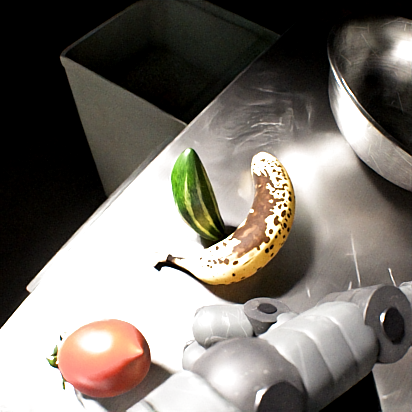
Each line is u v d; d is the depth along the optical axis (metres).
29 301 0.293
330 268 0.332
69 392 0.264
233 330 0.135
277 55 0.457
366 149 0.326
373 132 0.300
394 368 0.293
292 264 0.330
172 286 0.311
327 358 0.079
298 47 0.470
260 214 0.307
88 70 0.669
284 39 0.475
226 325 0.136
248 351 0.076
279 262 0.330
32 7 1.867
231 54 0.876
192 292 0.311
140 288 0.308
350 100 0.298
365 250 0.343
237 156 0.377
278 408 0.069
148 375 0.277
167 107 0.969
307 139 0.397
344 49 0.389
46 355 0.275
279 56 0.456
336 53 0.375
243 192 0.359
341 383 0.079
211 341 0.135
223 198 0.354
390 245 0.348
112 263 0.315
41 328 0.284
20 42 1.710
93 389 0.222
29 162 1.390
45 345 0.278
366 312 0.088
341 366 0.079
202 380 0.071
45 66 1.636
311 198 0.363
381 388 0.285
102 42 0.802
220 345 0.082
